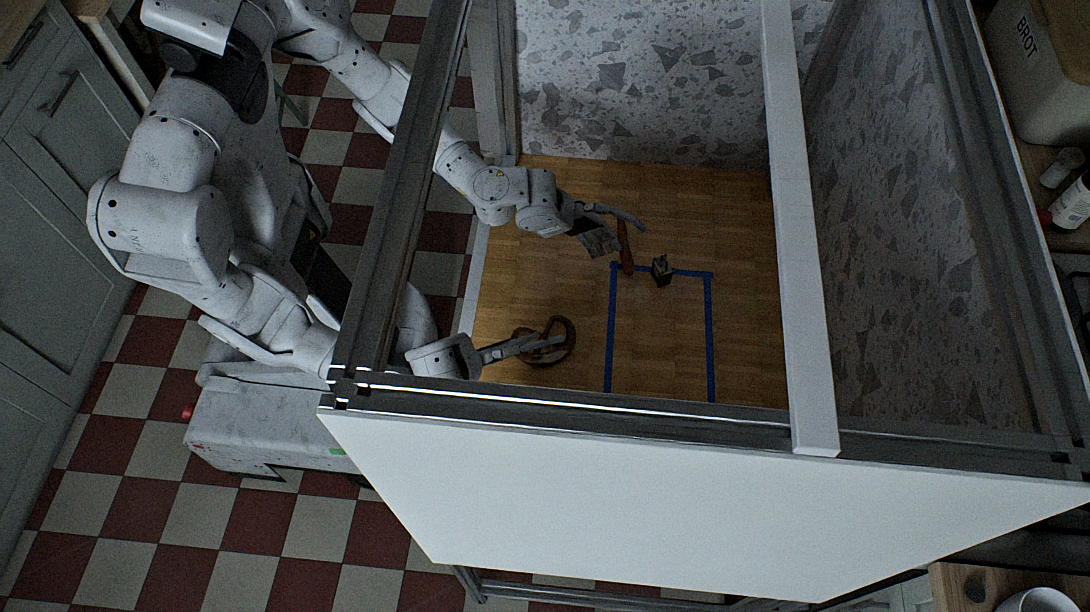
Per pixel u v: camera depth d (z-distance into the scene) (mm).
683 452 597
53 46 1825
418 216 749
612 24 1367
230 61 962
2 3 1678
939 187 912
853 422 604
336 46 1209
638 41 1395
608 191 1655
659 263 1489
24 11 1676
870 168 1145
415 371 1161
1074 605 916
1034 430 627
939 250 898
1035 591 941
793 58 810
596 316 1485
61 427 1973
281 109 2510
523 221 1280
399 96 1300
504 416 606
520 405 621
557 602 1662
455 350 1210
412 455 684
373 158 2628
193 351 2223
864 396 1090
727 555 939
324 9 1129
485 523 917
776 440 596
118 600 1854
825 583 1041
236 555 1912
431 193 2544
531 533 942
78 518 1961
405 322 1845
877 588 1330
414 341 1817
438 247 2425
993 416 752
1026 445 594
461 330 1471
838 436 581
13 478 1827
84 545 1924
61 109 1881
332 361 632
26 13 1682
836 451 576
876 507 680
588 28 1381
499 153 2469
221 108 941
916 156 985
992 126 779
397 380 623
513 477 716
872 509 687
